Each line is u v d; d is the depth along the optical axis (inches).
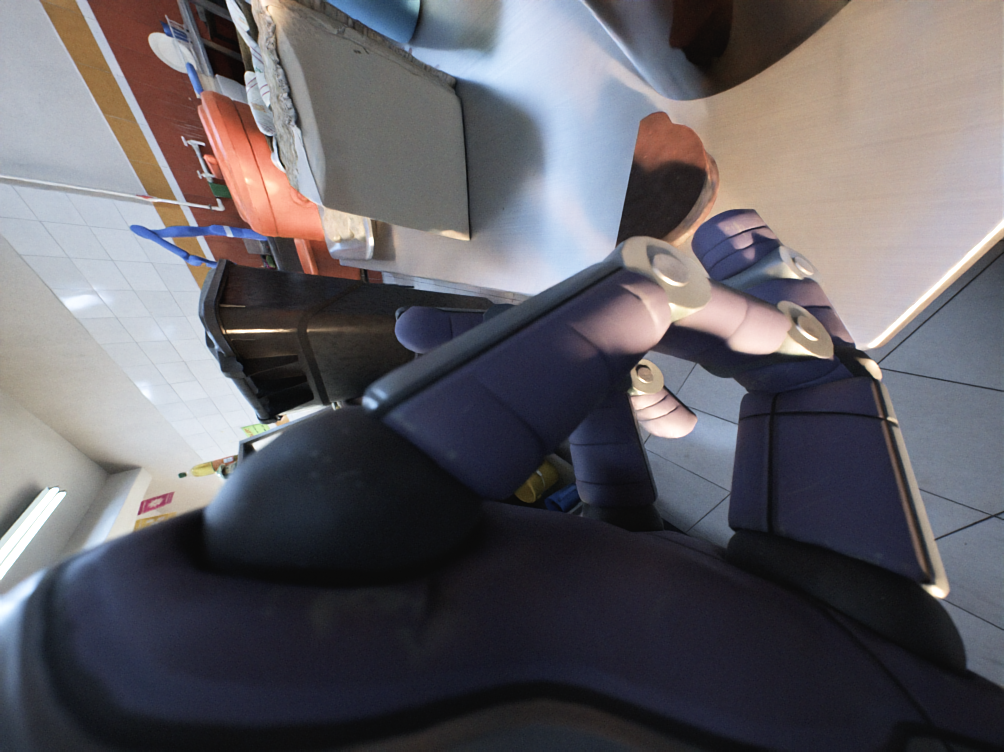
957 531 23.02
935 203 3.01
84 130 71.71
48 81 65.93
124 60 69.93
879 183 3.23
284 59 5.70
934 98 2.84
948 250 3.03
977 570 22.80
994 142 2.69
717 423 34.43
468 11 6.77
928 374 21.70
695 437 37.03
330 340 35.38
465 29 7.01
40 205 73.33
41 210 73.79
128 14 67.29
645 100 4.66
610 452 3.05
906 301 3.34
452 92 7.89
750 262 3.01
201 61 65.15
